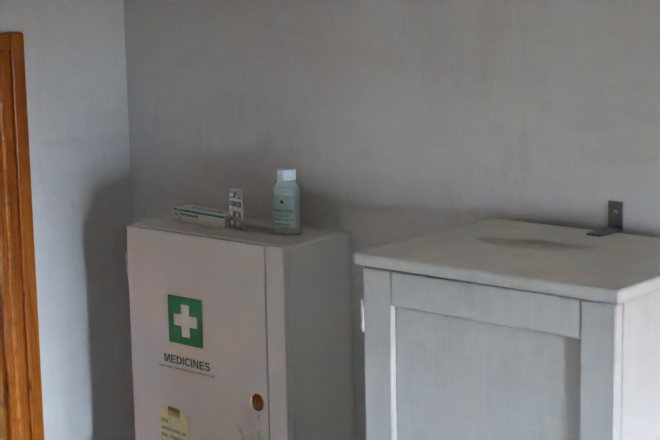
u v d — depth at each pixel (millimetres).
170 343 2617
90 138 2804
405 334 2047
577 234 2160
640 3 2119
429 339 2020
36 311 2720
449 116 2367
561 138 2236
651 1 2107
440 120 2380
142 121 2845
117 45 2833
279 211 2522
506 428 1956
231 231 2564
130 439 2955
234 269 2486
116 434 2925
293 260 2428
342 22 2485
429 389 2032
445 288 1979
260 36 2612
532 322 1895
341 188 2538
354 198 2522
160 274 2609
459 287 1964
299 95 2571
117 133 2854
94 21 2785
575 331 1854
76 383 2835
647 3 2112
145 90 2827
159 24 2777
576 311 1849
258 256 2445
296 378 2461
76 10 2750
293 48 2565
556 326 1872
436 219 2413
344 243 2523
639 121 2146
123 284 2902
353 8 2466
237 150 2688
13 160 2657
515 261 1978
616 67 2159
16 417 2716
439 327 2006
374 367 2080
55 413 2802
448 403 2014
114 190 2862
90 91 2793
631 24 2133
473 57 2321
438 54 2365
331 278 2506
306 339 2471
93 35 2786
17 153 2654
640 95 2139
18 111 2646
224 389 2542
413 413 2057
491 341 1952
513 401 1942
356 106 2491
